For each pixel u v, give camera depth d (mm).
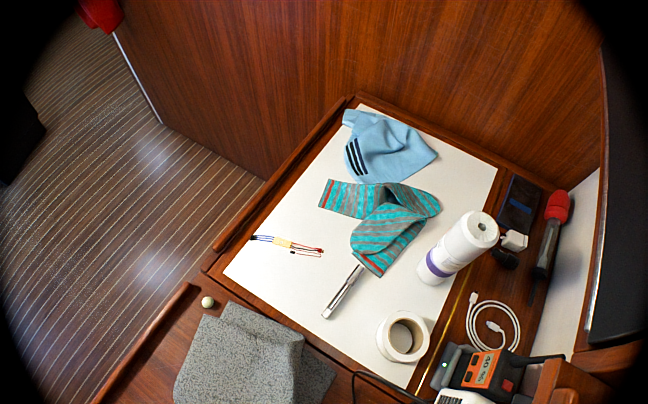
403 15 563
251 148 1373
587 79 458
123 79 1934
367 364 475
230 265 540
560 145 587
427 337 450
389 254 555
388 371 471
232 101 1147
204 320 477
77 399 1055
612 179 234
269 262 546
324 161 658
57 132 1700
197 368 441
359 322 505
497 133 656
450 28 534
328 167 651
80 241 1376
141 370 452
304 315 506
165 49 1097
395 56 647
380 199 580
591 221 513
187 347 474
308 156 664
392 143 664
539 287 547
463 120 681
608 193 232
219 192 1539
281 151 1247
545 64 486
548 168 645
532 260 573
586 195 572
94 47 2131
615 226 204
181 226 1442
